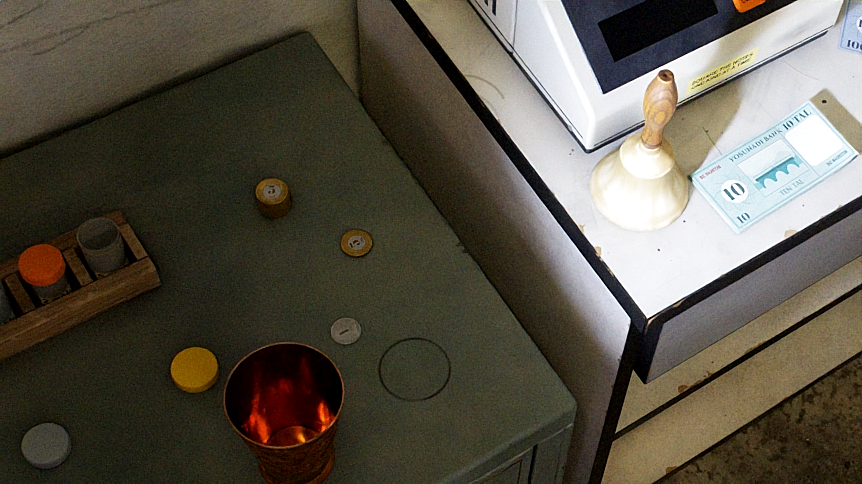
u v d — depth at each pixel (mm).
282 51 1358
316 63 1358
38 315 1159
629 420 1506
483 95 1228
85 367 1173
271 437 1162
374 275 1260
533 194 1241
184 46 1310
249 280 1237
